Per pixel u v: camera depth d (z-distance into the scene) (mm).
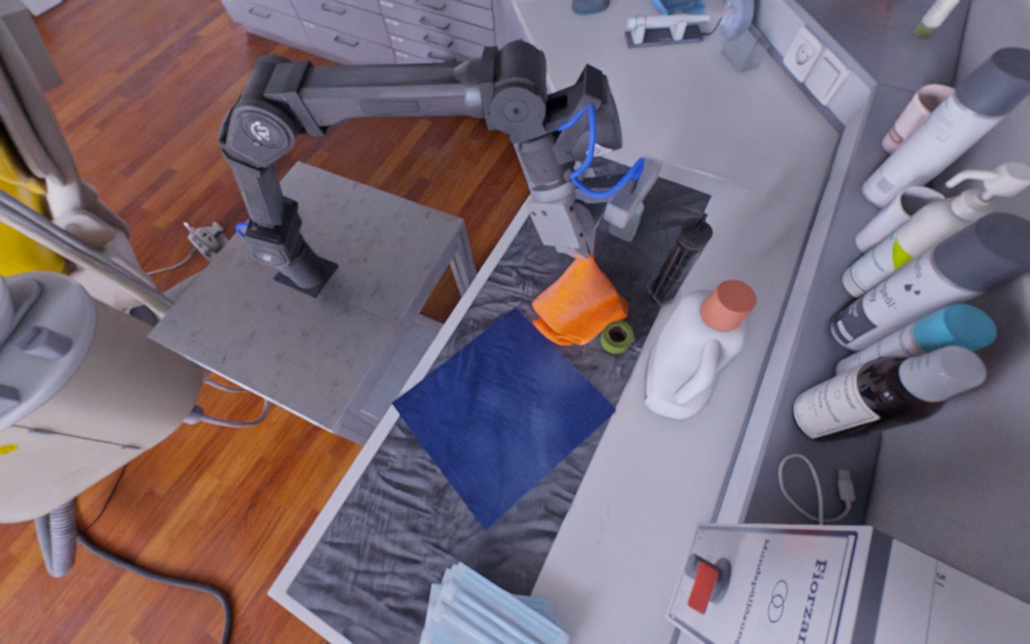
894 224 601
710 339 536
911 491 470
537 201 537
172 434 1547
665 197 880
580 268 635
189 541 1395
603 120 442
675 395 626
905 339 477
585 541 628
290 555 1362
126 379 862
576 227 537
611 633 580
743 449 638
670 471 661
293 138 466
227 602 1303
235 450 1511
